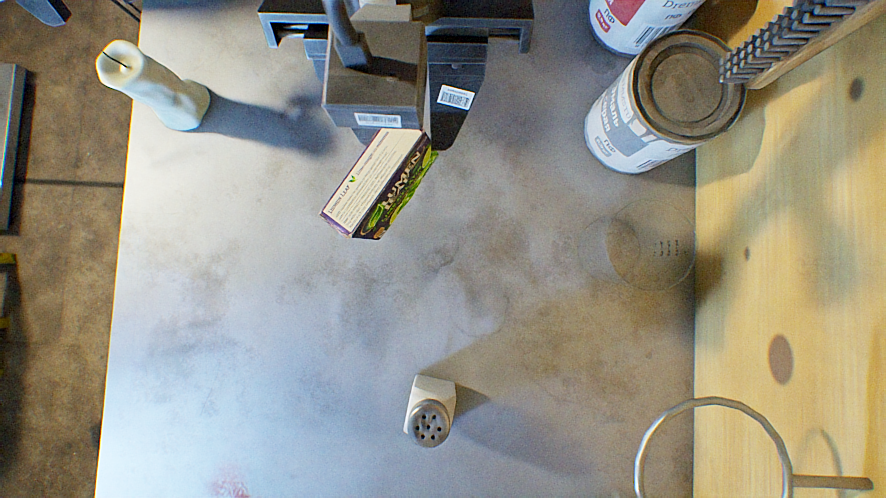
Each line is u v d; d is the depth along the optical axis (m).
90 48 1.422
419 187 0.522
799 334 0.359
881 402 0.289
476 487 0.498
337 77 0.194
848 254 0.319
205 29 0.535
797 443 0.356
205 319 0.511
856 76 0.319
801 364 0.356
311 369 0.507
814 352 0.344
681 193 0.522
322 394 0.505
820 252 0.343
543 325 0.511
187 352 0.508
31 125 1.404
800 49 0.325
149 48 0.534
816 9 0.282
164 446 0.501
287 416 0.503
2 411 1.341
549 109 0.529
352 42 0.174
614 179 0.523
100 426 1.338
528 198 0.521
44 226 1.381
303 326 0.510
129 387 0.505
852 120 0.320
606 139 0.476
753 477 0.403
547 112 0.528
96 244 1.377
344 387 0.506
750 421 0.411
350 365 0.507
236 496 0.496
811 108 0.358
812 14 0.289
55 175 1.392
